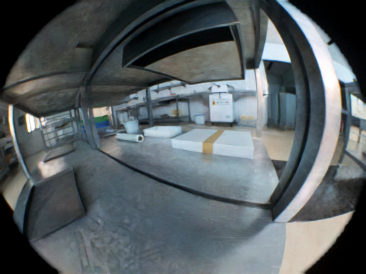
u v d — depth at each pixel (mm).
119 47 240
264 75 1780
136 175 336
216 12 86
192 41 241
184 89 3147
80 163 424
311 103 63
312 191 62
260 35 147
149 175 356
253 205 182
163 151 543
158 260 79
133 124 1114
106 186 268
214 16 99
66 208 132
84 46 159
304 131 93
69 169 330
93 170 361
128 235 123
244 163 353
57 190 183
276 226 97
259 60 353
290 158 134
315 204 151
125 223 151
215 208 188
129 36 189
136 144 703
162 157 472
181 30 159
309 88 63
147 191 258
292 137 1119
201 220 163
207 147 467
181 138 567
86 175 317
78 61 178
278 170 513
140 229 142
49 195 141
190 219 168
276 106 1625
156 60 342
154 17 120
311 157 69
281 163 577
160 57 328
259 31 128
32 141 1246
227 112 2098
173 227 151
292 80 2204
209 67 439
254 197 192
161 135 834
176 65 410
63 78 291
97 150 633
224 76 577
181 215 180
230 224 141
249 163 347
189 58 339
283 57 1174
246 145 391
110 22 100
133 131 1140
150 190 262
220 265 61
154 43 213
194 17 120
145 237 125
